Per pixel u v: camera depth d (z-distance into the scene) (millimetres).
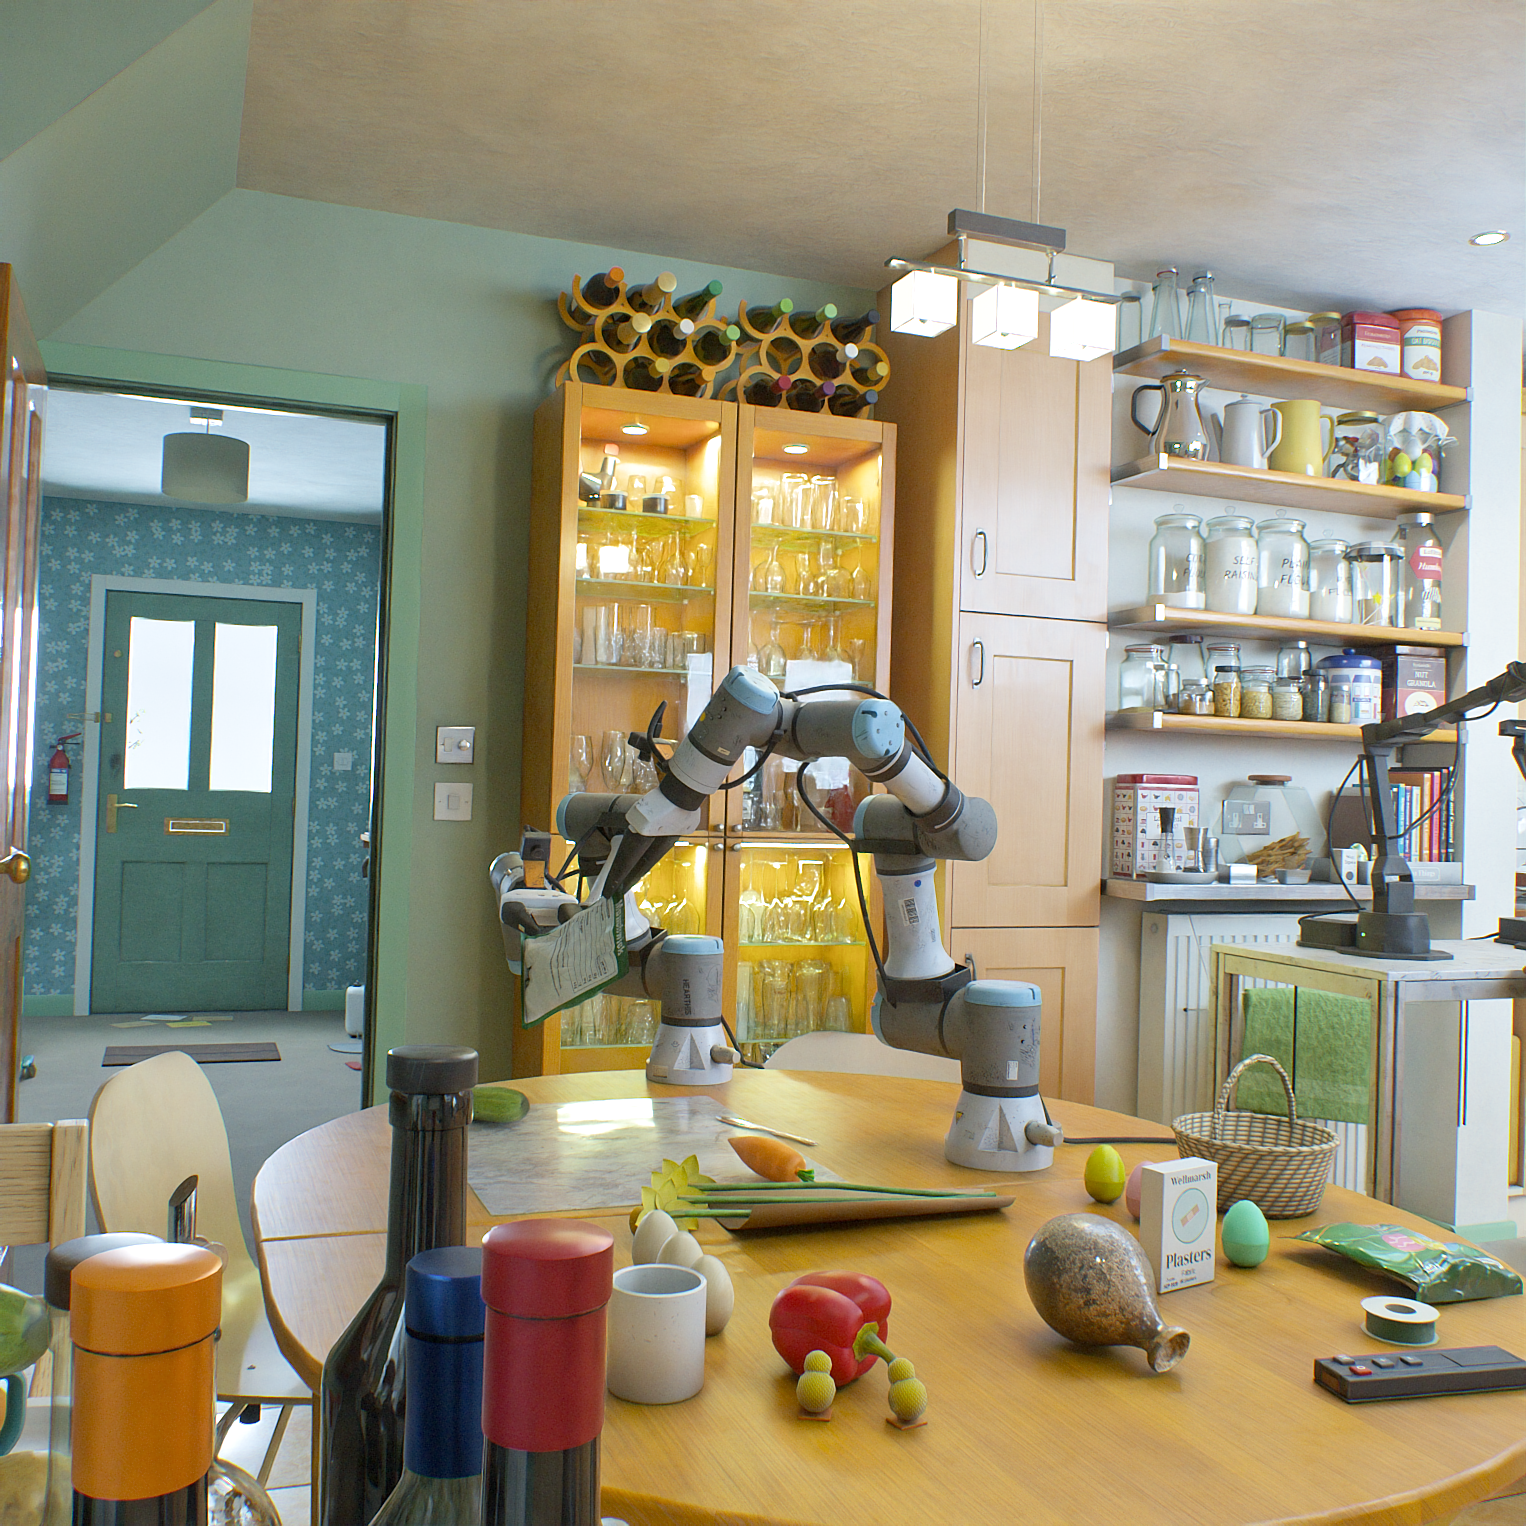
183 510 7235
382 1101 3341
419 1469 458
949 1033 1763
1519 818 4097
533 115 2866
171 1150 1956
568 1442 363
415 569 3375
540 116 2870
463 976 3421
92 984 7106
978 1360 1123
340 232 3339
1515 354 3850
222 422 5310
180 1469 335
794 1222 1426
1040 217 3298
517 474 3479
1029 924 3445
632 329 3230
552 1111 1936
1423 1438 1001
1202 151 2932
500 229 3467
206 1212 2007
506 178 3171
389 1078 559
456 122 2906
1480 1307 1270
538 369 3500
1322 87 2650
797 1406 1029
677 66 2654
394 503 3372
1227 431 3638
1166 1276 1289
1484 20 2400
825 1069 2342
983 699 3408
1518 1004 3971
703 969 2164
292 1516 2325
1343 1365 1084
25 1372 2843
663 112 2838
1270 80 2631
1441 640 3738
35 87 2253
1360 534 3928
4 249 2537
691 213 3338
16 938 2985
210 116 2767
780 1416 1012
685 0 2427
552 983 1720
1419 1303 1217
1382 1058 2565
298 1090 5515
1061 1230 1161
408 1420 464
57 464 6276
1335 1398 1066
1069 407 3509
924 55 2586
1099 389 3532
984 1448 970
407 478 3374
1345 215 3225
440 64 2669
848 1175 1660
